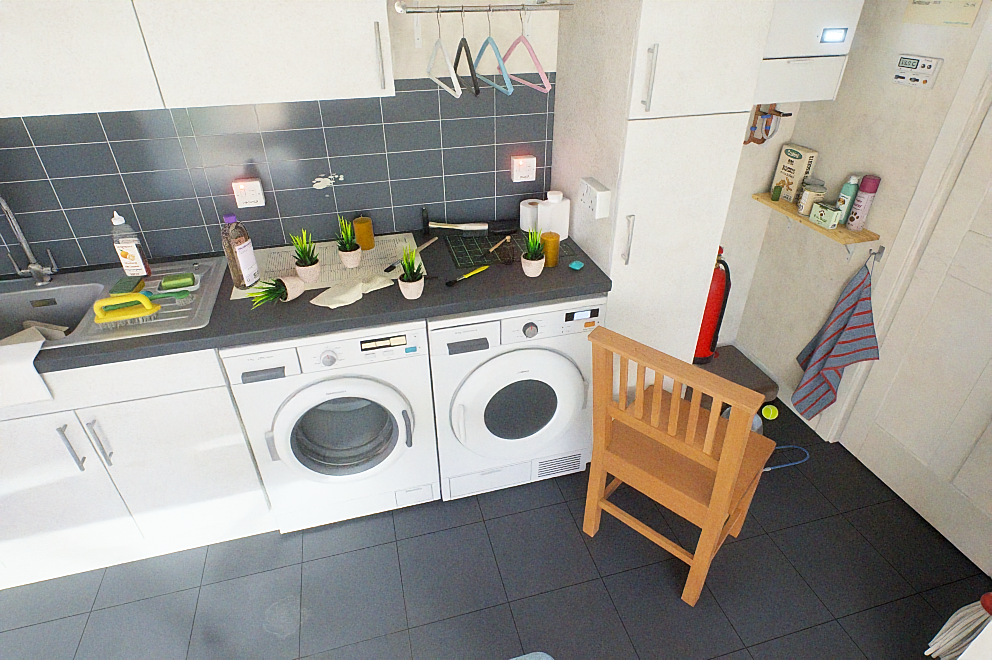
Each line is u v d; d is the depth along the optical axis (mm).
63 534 1816
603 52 1668
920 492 2144
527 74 2018
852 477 2337
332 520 2132
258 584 1944
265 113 1859
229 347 1642
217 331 1592
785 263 2612
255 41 1471
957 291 1912
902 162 1990
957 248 1882
